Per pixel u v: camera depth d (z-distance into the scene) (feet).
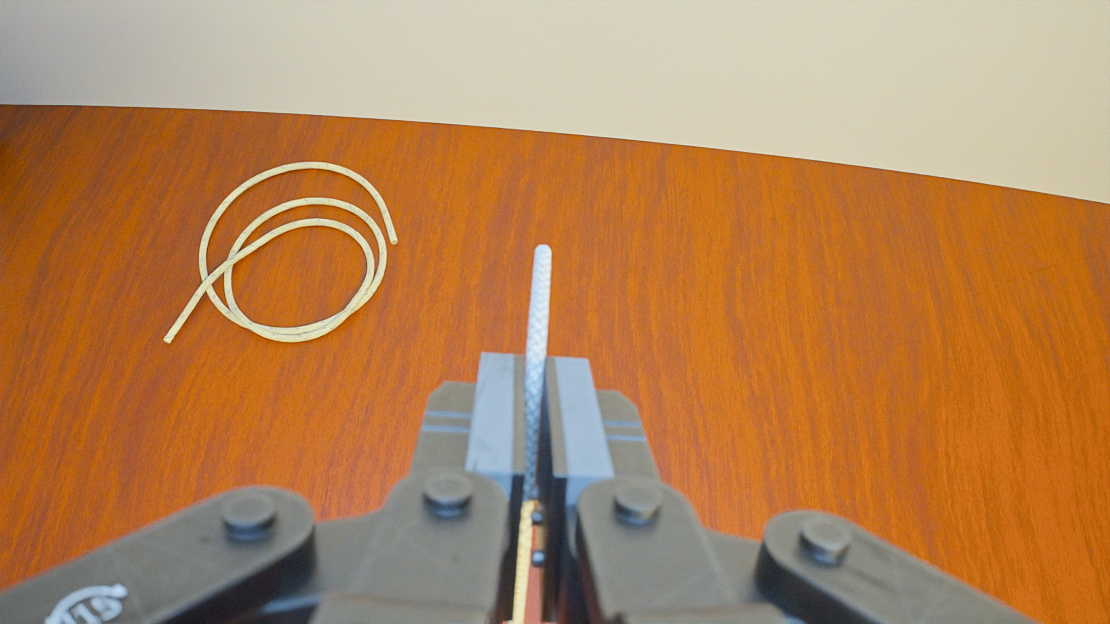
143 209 2.307
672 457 2.008
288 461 1.919
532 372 0.352
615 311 2.237
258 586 0.191
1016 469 2.052
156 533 0.196
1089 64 2.097
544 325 0.369
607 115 2.511
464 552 0.206
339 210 2.358
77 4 2.120
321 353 2.091
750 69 2.286
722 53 2.239
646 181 2.515
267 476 1.892
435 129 2.570
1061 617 1.820
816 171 2.607
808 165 2.619
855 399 2.140
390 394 2.043
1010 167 2.567
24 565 1.696
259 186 2.387
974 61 2.159
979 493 2.006
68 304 2.104
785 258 2.391
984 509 1.981
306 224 2.302
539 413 0.353
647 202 2.467
